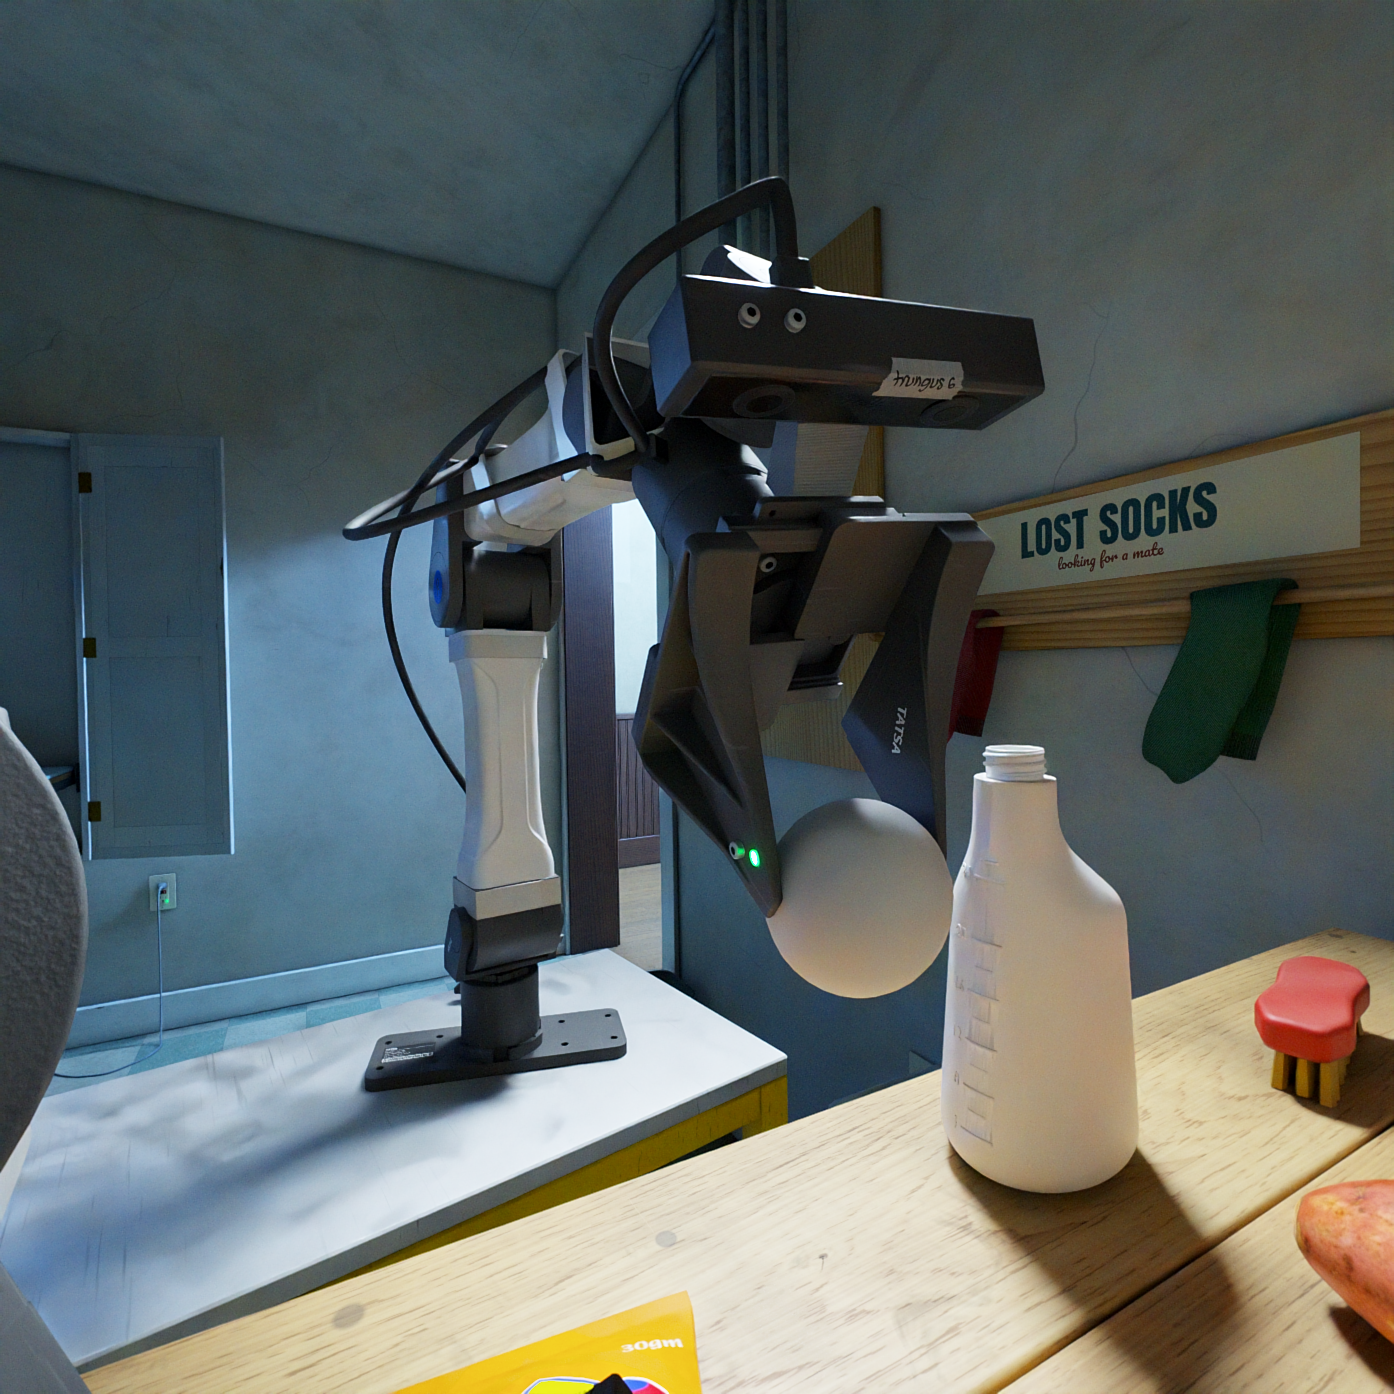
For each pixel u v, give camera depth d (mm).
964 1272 284
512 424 2886
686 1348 223
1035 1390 236
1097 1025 318
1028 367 232
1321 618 721
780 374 199
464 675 571
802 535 244
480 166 2236
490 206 2428
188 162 2194
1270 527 757
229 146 2131
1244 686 718
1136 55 886
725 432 301
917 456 1222
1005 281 1061
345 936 2625
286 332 2525
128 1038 2320
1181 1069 424
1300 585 736
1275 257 764
